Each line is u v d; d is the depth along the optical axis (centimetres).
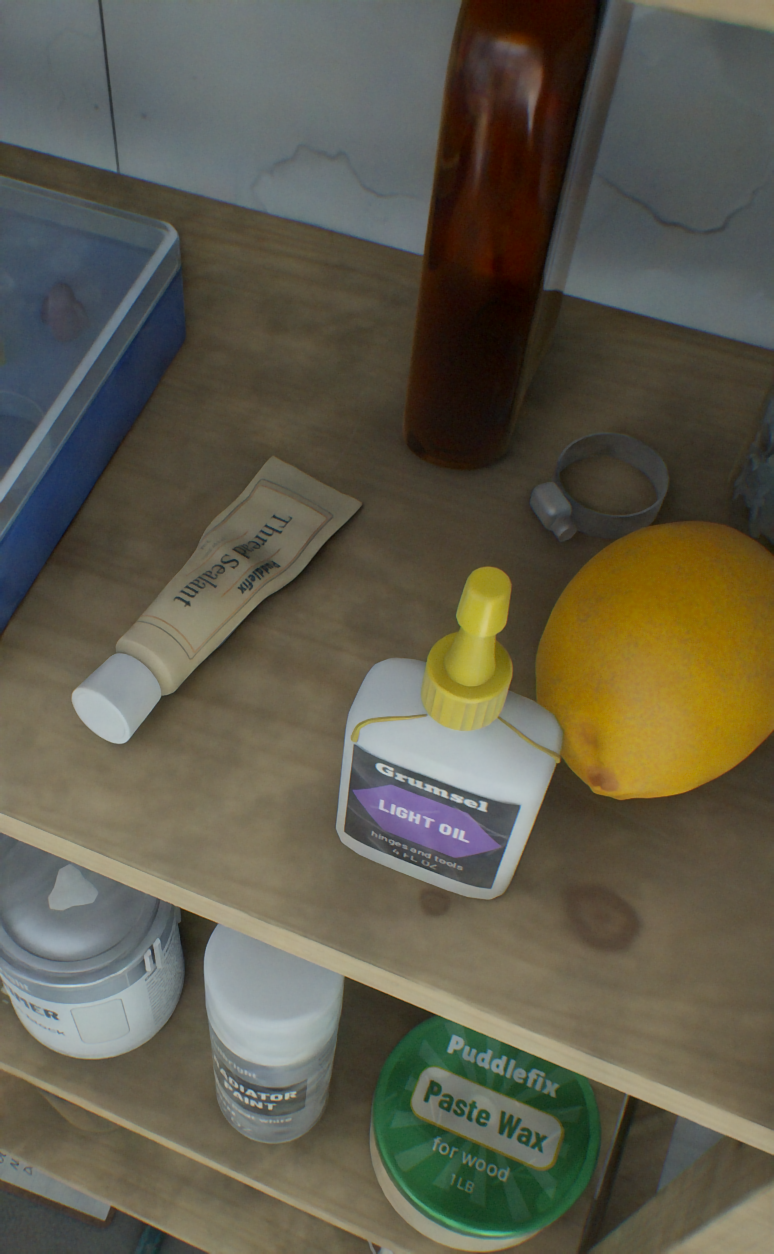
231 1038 61.7
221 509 50.1
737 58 48.0
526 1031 39.9
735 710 38.4
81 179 59.9
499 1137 69.4
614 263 57.0
